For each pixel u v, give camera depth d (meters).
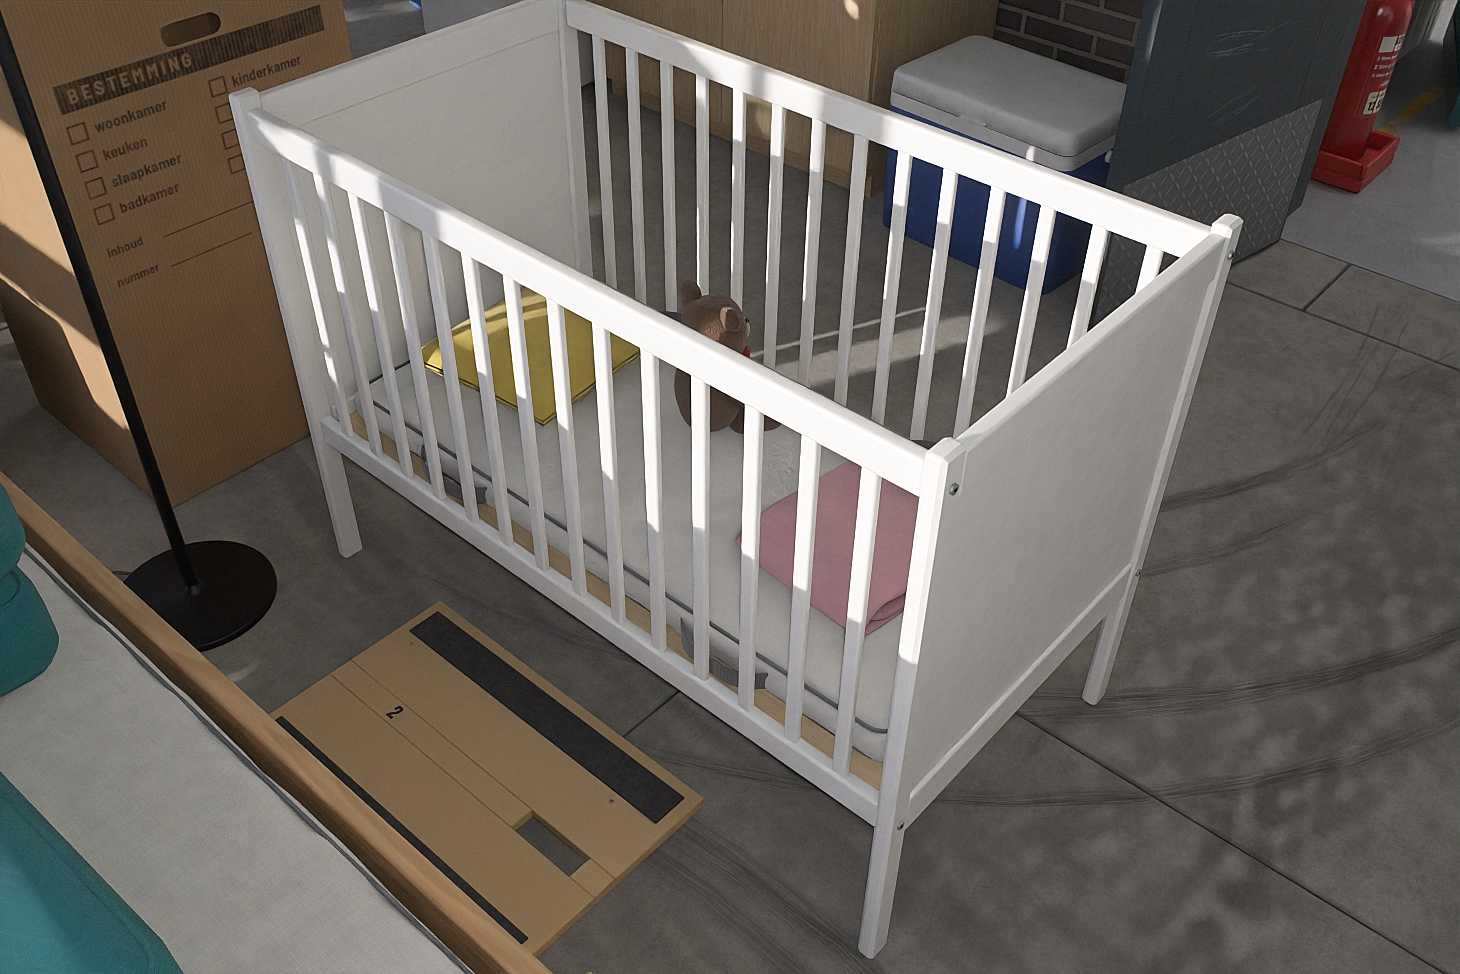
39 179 2.129
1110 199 1.729
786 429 2.149
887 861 1.691
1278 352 3.025
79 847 1.409
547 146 2.385
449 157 2.223
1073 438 1.542
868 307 3.145
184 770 1.491
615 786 1.914
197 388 2.469
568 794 1.907
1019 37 3.662
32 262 2.361
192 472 2.545
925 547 1.343
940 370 2.949
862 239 3.394
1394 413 2.852
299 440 2.715
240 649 2.273
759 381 1.407
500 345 2.162
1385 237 3.446
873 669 1.759
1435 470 2.703
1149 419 1.743
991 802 2.052
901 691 1.488
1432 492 2.648
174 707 1.563
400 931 1.344
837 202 3.545
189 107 2.213
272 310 2.521
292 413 2.669
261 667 2.242
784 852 1.976
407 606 2.358
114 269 2.239
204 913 1.356
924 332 2.070
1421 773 2.108
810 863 1.963
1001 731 2.161
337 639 2.294
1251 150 3.053
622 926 1.878
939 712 1.611
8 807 1.098
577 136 2.421
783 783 2.074
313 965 1.311
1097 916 1.902
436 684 2.063
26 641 1.513
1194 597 2.408
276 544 2.477
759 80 2.040
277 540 2.486
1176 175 2.896
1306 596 2.414
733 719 1.790
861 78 3.326
